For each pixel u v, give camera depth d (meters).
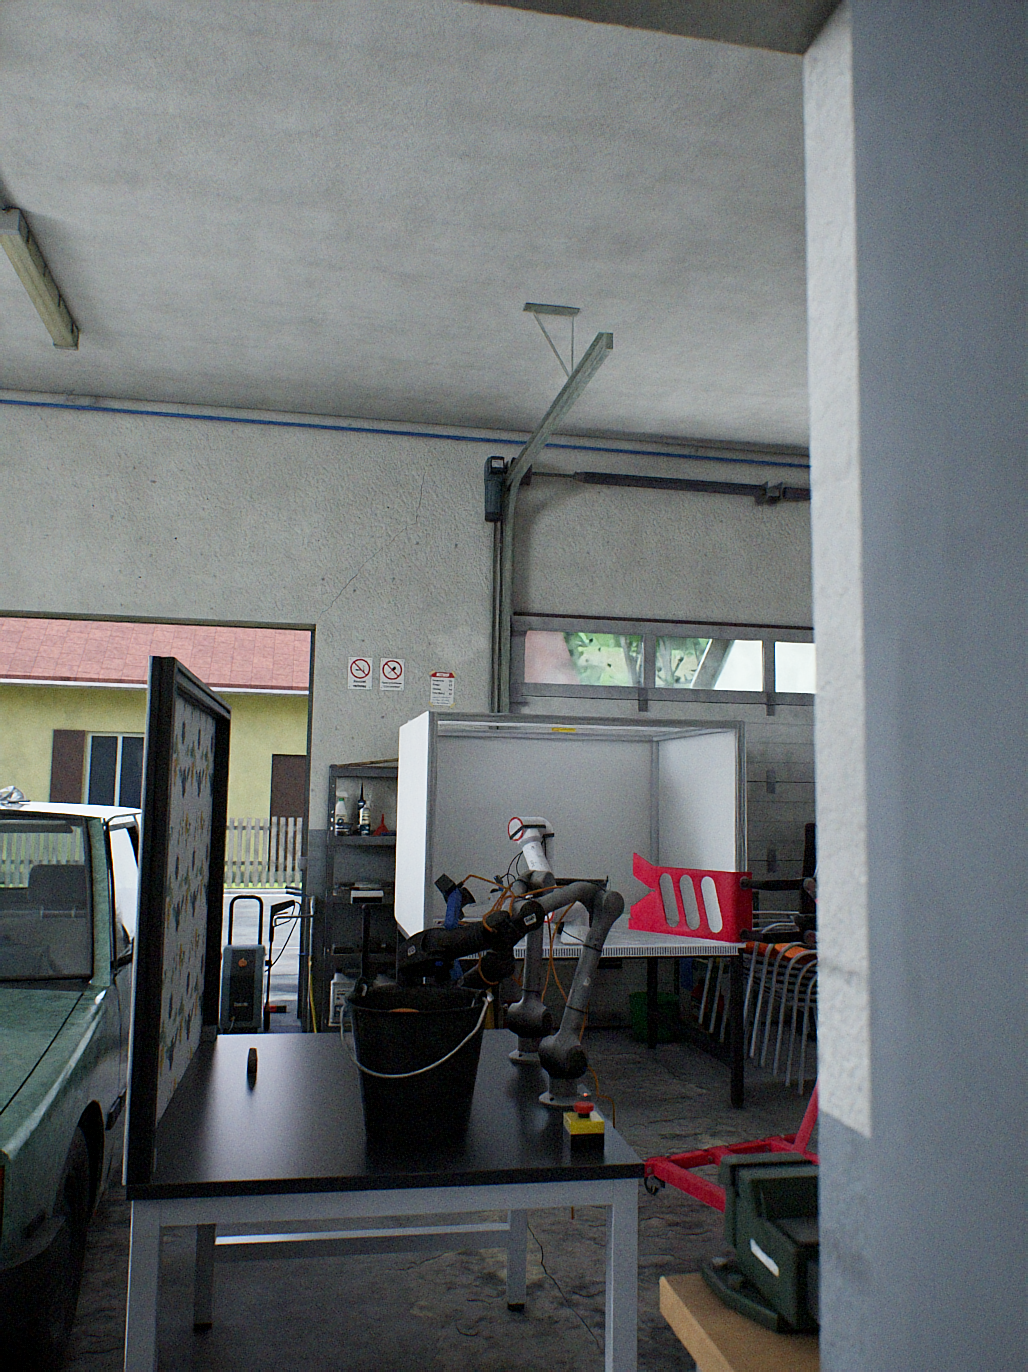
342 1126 2.227
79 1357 2.765
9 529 6.457
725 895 3.567
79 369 6.203
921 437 0.500
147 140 4.001
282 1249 2.965
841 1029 0.759
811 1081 5.621
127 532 6.591
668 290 5.126
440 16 3.337
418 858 5.126
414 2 3.278
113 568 6.553
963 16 0.480
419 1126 2.114
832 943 0.776
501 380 6.276
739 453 7.451
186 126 3.913
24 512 6.483
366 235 4.666
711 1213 3.808
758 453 7.478
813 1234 1.124
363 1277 3.255
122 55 3.535
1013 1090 0.422
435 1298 3.130
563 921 5.036
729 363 5.972
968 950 0.452
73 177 4.251
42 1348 2.475
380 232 4.639
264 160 4.117
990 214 0.457
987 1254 0.432
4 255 4.881
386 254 4.827
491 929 2.335
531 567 7.074
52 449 6.549
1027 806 0.421
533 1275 3.291
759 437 7.191
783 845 7.171
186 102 3.775
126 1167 1.876
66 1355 2.774
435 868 6.200
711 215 4.457
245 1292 3.142
